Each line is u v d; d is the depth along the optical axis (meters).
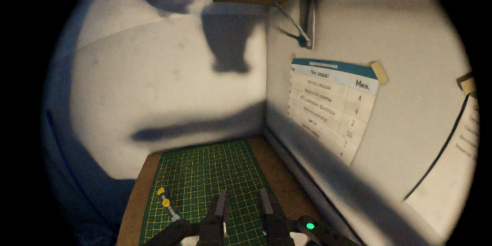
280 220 0.073
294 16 0.333
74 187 0.428
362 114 0.215
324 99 0.308
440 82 0.078
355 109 0.229
